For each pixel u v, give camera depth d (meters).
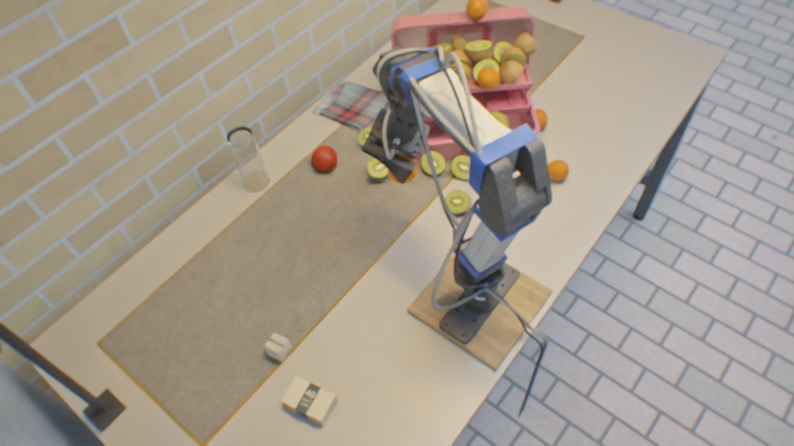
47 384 1.453
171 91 1.307
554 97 1.544
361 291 1.237
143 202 1.405
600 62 1.615
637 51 1.633
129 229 1.413
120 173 1.311
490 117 0.852
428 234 1.312
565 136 1.460
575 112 1.507
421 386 1.108
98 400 1.078
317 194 1.400
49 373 0.948
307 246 1.313
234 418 1.094
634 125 1.467
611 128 1.466
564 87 1.564
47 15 1.018
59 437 1.178
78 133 1.180
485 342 1.140
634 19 1.718
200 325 1.213
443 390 1.101
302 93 1.659
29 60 1.032
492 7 1.793
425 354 1.145
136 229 1.431
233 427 1.084
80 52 1.099
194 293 1.260
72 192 1.238
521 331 1.149
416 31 1.401
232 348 1.178
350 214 1.358
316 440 1.061
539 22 1.735
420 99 0.864
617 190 1.350
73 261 1.330
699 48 1.625
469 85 1.362
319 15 1.553
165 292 1.266
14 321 1.283
